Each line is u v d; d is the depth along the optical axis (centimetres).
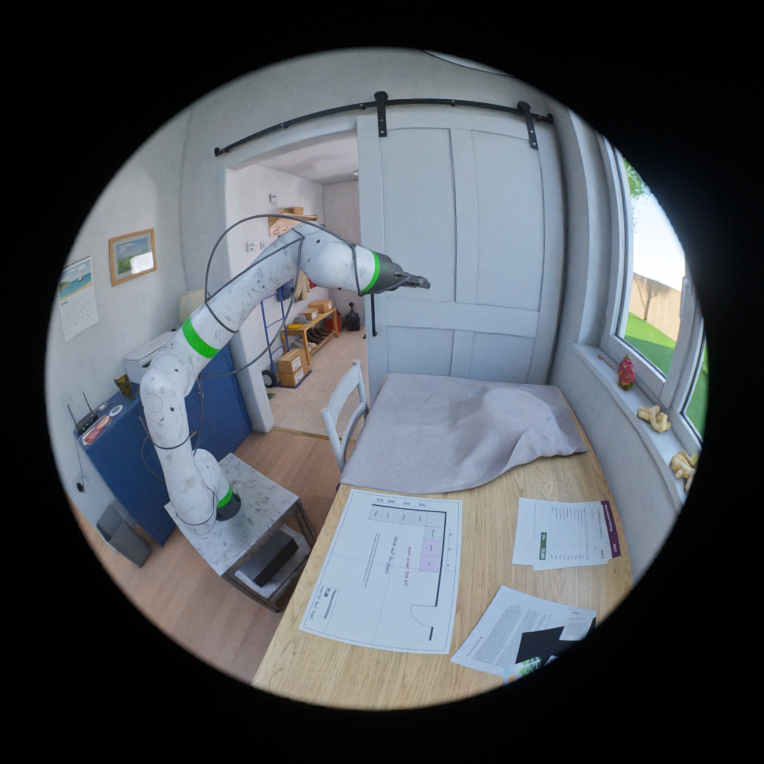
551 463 70.0
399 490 68.5
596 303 86.8
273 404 245.2
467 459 73.2
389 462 78.2
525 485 64.6
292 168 236.8
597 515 48.2
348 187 338.9
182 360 48.0
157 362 42.0
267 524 77.2
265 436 203.6
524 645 24.4
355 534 56.6
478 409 84.2
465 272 115.1
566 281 105.7
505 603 35.8
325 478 166.1
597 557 37.0
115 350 104.9
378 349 144.4
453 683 20.4
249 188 197.8
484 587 40.8
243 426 194.3
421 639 31.8
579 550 41.2
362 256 50.7
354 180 331.4
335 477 167.0
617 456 59.2
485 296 118.9
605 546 38.6
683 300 30.0
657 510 30.6
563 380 113.2
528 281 109.4
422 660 27.2
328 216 368.5
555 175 77.2
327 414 76.5
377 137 89.7
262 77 68.7
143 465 98.7
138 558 79.6
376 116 82.8
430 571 46.6
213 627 64.9
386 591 42.9
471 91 65.9
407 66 61.9
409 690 20.3
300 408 238.6
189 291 148.3
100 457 69.6
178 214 130.0
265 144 101.9
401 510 62.6
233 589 89.8
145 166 77.2
